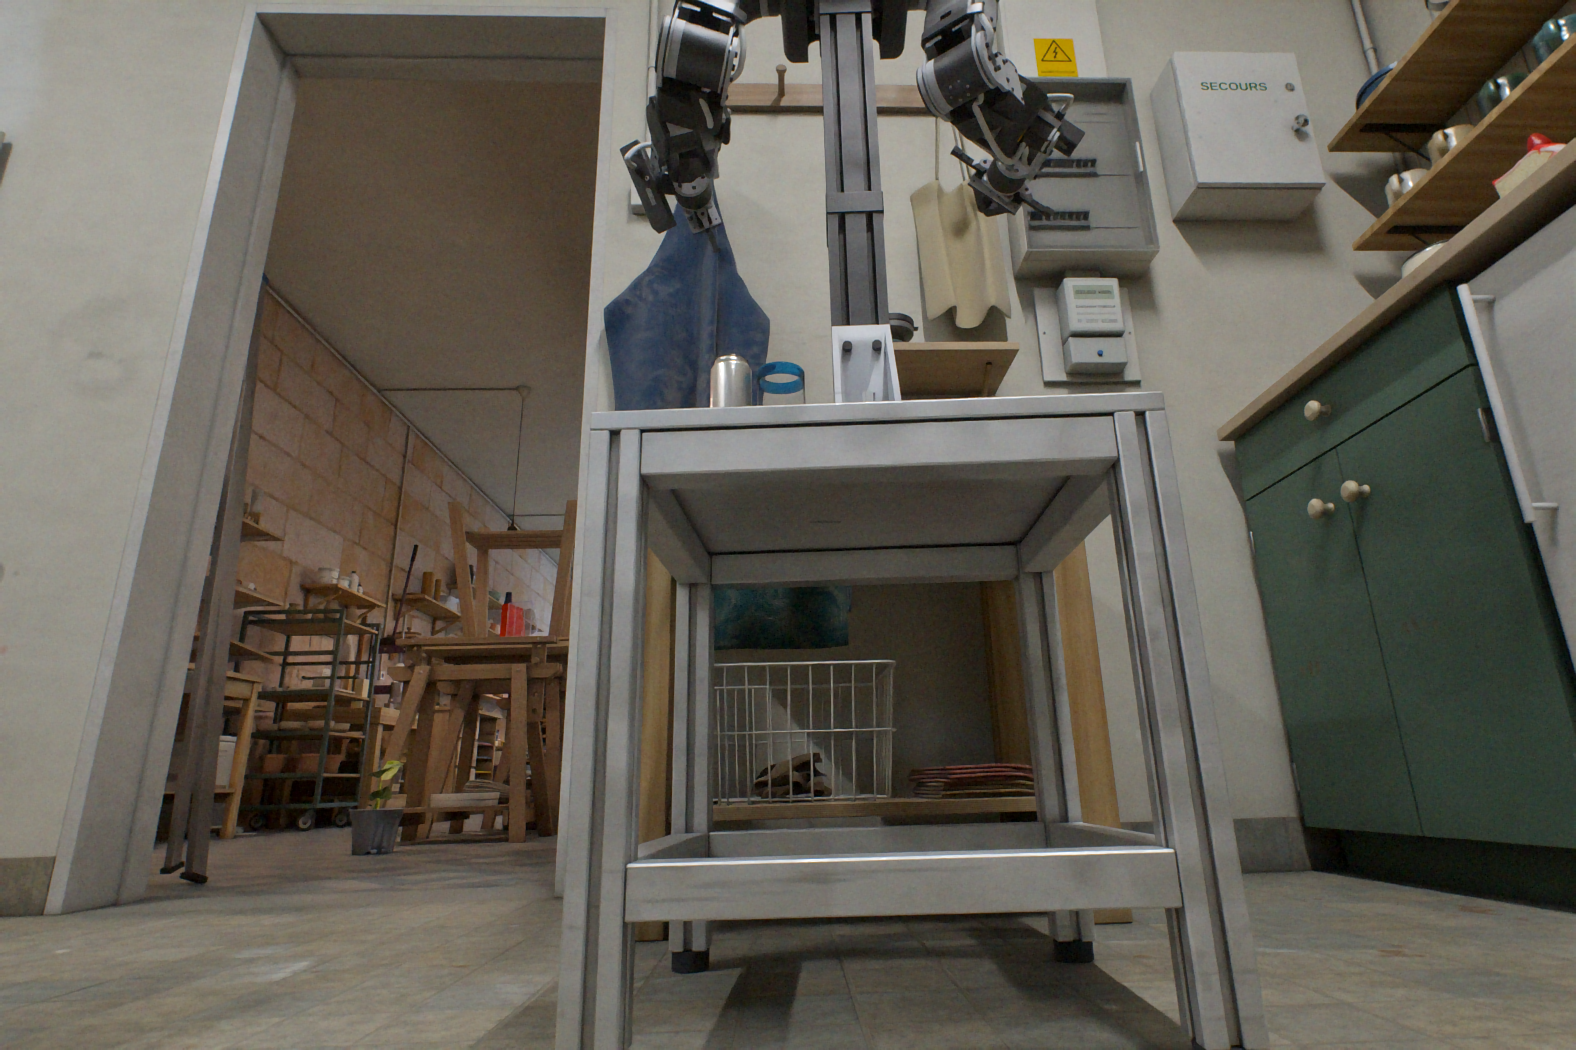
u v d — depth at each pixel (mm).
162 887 1880
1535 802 1082
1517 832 1109
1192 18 2178
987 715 1632
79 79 1982
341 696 5149
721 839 901
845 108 940
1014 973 821
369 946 1070
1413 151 1916
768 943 1012
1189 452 1814
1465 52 1735
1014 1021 660
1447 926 995
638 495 631
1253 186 1881
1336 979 762
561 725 3940
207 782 1969
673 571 924
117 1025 726
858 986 787
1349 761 1436
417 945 1067
